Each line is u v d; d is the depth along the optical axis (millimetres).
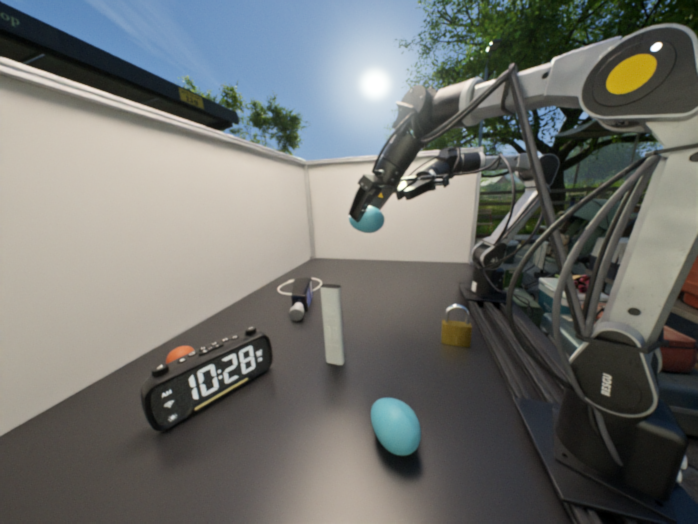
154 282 556
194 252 653
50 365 403
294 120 8379
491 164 609
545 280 2045
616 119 203
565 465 271
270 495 273
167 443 336
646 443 235
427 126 381
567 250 2298
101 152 459
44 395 398
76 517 262
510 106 282
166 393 347
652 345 213
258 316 698
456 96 321
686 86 172
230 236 777
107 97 452
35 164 382
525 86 264
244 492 277
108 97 453
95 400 416
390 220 1233
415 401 390
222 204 742
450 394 402
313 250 1365
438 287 878
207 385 388
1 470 312
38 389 392
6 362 361
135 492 281
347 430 345
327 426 352
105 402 411
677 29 172
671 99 177
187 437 344
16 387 371
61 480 297
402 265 1180
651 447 234
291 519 252
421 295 811
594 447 259
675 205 195
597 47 214
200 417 375
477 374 445
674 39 173
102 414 388
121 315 496
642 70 185
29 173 377
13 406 369
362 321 650
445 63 9315
